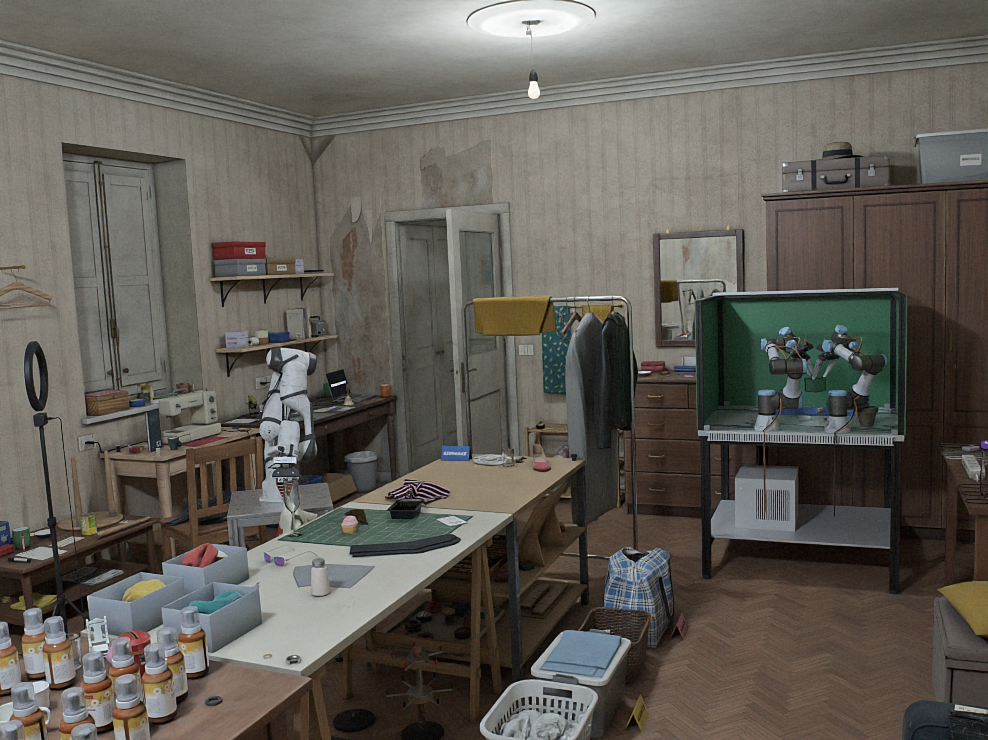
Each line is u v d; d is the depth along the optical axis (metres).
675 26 4.680
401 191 6.809
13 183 4.526
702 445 4.562
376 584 2.676
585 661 3.196
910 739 2.030
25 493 4.606
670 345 6.124
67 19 4.018
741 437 4.443
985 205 4.734
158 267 5.891
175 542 5.142
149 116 5.423
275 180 6.632
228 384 6.146
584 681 3.065
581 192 6.260
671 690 3.437
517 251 6.503
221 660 2.190
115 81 5.103
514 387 6.631
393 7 4.137
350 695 3.499
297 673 2.100
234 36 4.482
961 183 4.745
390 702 3.443
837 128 5.557
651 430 5.781
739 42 5.070
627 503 5.930
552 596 4.157
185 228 5.791
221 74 5.287
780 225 5.165
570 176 6.276
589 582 4.682
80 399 4.948
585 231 6.285
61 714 1.909
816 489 5.275
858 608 4.145
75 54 4.631
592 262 6.294
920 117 5.364
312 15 4.197
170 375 6.000
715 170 5.884
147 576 2.546
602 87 6.013
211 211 5.969
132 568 4.757
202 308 5.894
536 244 6.440
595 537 5.465
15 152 4.533
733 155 5.827
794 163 5.183
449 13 4.278
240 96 5.947
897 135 5.427
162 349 5.926
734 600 4.331
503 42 4.875
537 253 6.445
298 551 3.034
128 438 5.285
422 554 2.947
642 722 3.179
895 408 5.046
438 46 4.898
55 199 4.776
